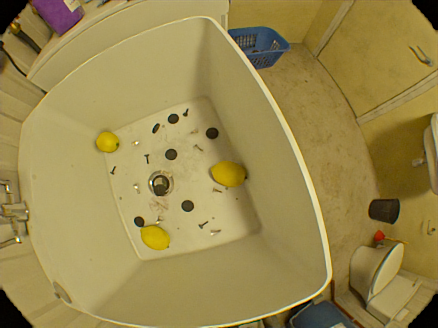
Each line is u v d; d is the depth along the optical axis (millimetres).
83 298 141
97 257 266
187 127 493
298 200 189
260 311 140
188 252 431
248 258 313
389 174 839
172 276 303
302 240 203
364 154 1038
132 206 455
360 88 881
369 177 1006
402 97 499
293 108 1092
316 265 169
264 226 423
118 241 377
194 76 394
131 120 480
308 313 614
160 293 231
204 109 503
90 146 409
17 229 95
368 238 916
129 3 156
